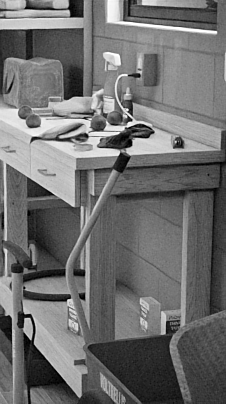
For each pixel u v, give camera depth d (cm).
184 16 363.1
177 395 302.4
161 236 374.2
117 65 384.7
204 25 345.8
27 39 515.3
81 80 448.8
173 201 361.7
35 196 446.1
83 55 444.0
